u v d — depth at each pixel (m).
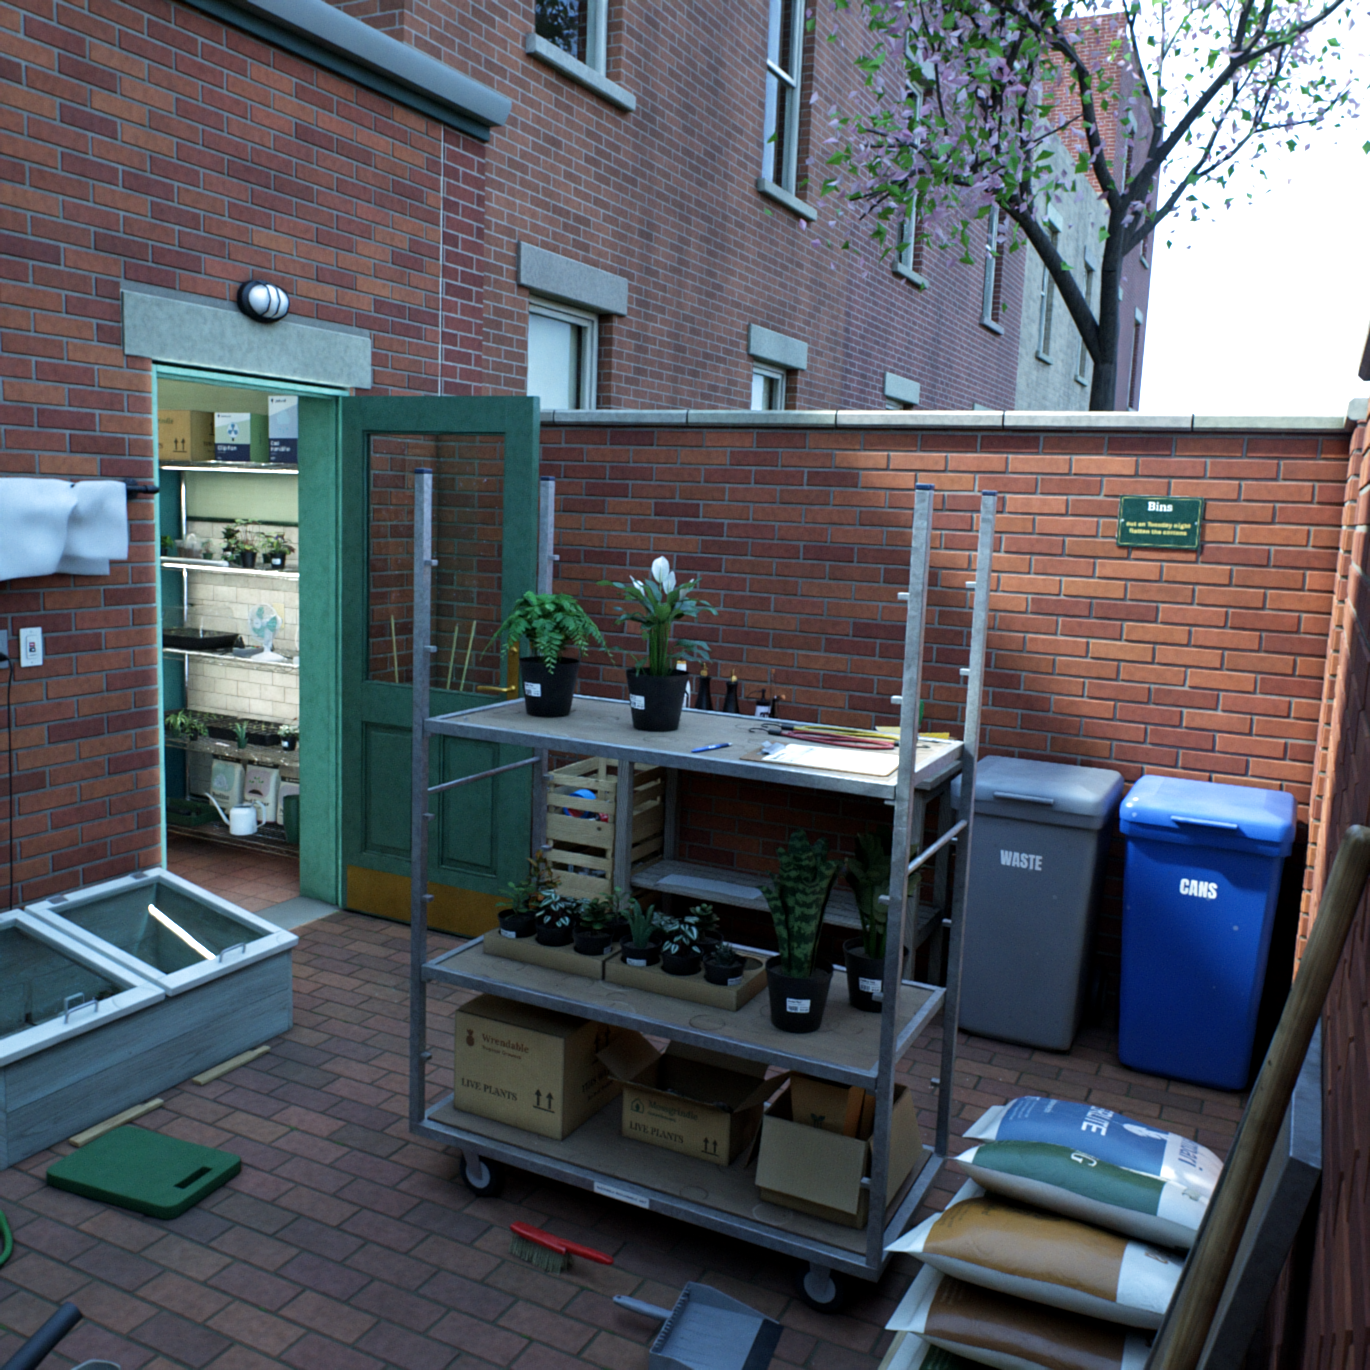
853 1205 2.644
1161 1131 2.679
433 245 5.256
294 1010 4.136
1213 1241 1.020
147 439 4.080
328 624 5.056
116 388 3.957
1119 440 4.175
